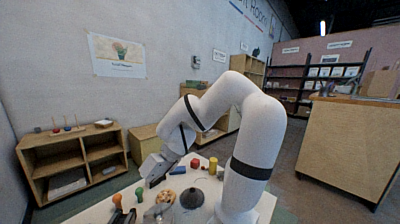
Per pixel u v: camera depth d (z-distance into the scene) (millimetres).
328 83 3580
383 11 4817
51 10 948
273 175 1438
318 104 1173
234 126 2443
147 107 1641
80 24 1067
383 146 959
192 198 522
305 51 3803
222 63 2565
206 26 2056
